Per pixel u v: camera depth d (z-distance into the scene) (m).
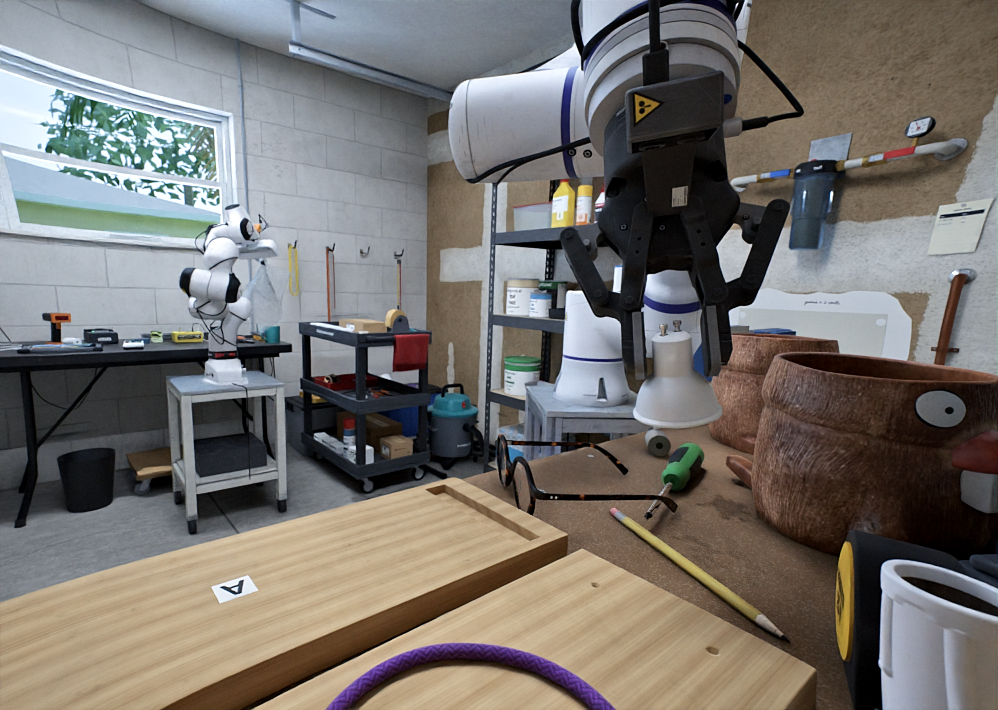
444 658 0.253
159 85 2.915
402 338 2.581
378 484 2.878
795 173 1.954
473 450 3.480
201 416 3.249
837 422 0.396
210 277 2.066
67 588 0.314
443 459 3.115
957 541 0.388
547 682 0.244
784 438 0.431
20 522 2.363
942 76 1.789
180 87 2.971
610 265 2.763
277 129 3.303
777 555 0.407
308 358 3.123
